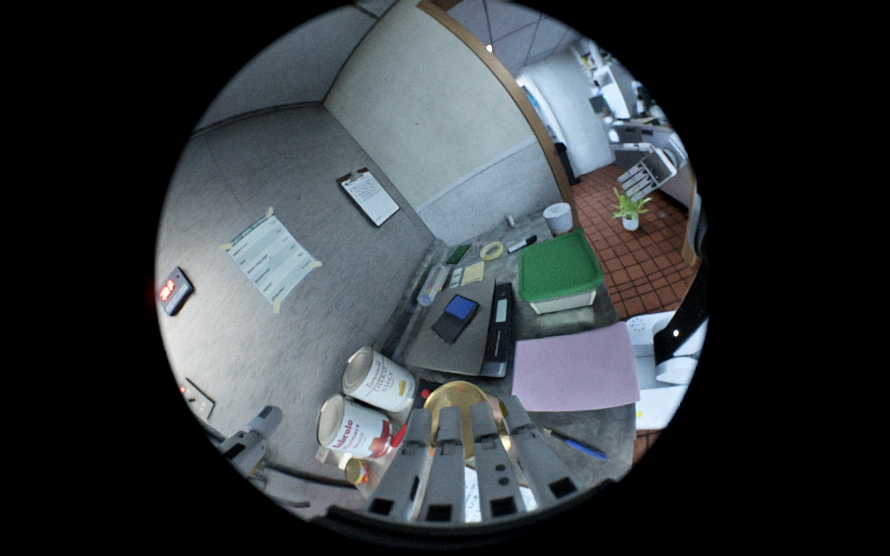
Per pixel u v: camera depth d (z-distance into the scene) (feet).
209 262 0.725
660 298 1.578
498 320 1.282
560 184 1.972
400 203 3.072
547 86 4.387
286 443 0.753
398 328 2.146
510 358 1.120
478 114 1.763
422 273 2.786
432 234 3.583
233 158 0.881
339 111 2.128
